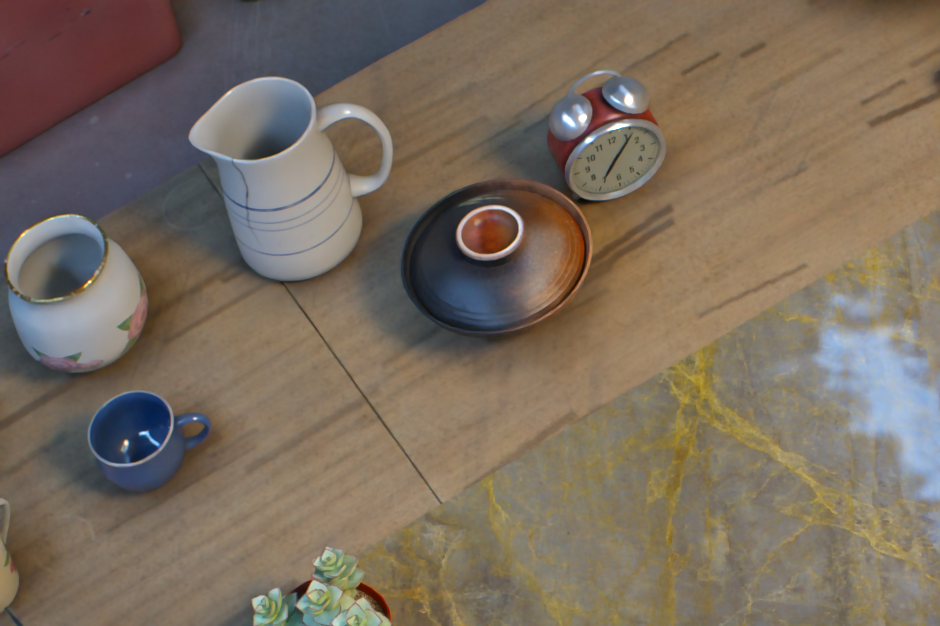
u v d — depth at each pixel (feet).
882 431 6.735
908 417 6.751
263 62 11.533
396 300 7.087
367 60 11.478
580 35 7.528
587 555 6.620
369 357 6.997
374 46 11.518
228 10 11.726
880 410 6.769
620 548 6.622
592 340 6.962
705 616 6.502
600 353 6.938
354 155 7.368
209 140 6.803
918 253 7.016
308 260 7.050
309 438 6.880
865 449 6.712
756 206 7.147
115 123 11.432
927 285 6.960
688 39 7.484
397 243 7.189
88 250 7.045
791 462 6.710
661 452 6.758
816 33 7.456
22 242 6.823
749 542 6.600
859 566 6.538
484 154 7.326
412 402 6.909
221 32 11.657
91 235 6.843
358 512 6.748
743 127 7.296
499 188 7.014
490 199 6.915
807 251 7.054
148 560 6.729
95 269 7.115
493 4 7.624
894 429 6.736
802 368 6.855
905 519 6.596
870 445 6.717
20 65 11.003
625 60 7.463
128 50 11.369
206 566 6.704
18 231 11.162
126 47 11.345
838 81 7.355
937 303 6.927
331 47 11.540
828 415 6.774
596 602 6.548
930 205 7.101
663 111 7.350
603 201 7.201
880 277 6.985
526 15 7.589
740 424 6.782
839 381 6.825
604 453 6.772
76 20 11.005
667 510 6.668
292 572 6.672
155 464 6.682
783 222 7.111
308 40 11.577
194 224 7.293
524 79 7.459
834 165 7.199
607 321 6.989
